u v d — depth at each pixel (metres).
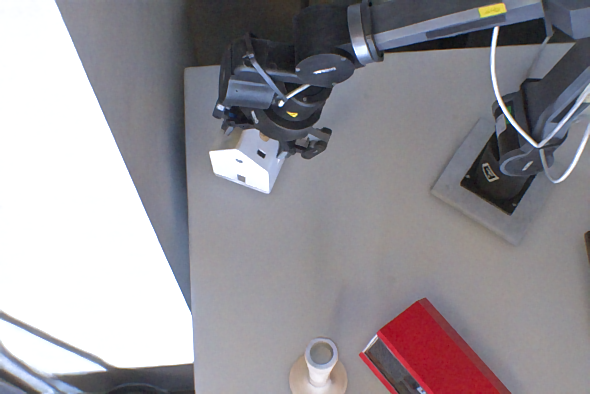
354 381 0.992
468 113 1.132
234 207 1.079
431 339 0.936
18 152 0.723
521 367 0.998
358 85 1.148
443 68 1.159
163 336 1.348
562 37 1.593
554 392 0.986
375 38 0.747
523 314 1.023
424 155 1.107
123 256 0.987
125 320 1.243
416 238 1.062
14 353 1.382
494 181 1.029
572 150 1.110
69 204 0.835
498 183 1.028
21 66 0.600
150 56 0.996
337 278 1.042
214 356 1.004
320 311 1.025
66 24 0.564
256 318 1.022
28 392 1.695
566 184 1.091
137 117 0.860
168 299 1.161
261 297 1.032
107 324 1.257
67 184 0.791
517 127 0.868
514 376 0.994
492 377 0.938
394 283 1.039
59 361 1.458
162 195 1.016
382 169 1.099
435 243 1.059
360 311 1.025
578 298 1.031
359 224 1.070
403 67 1.160
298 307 1.027
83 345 1.364
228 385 0.990
